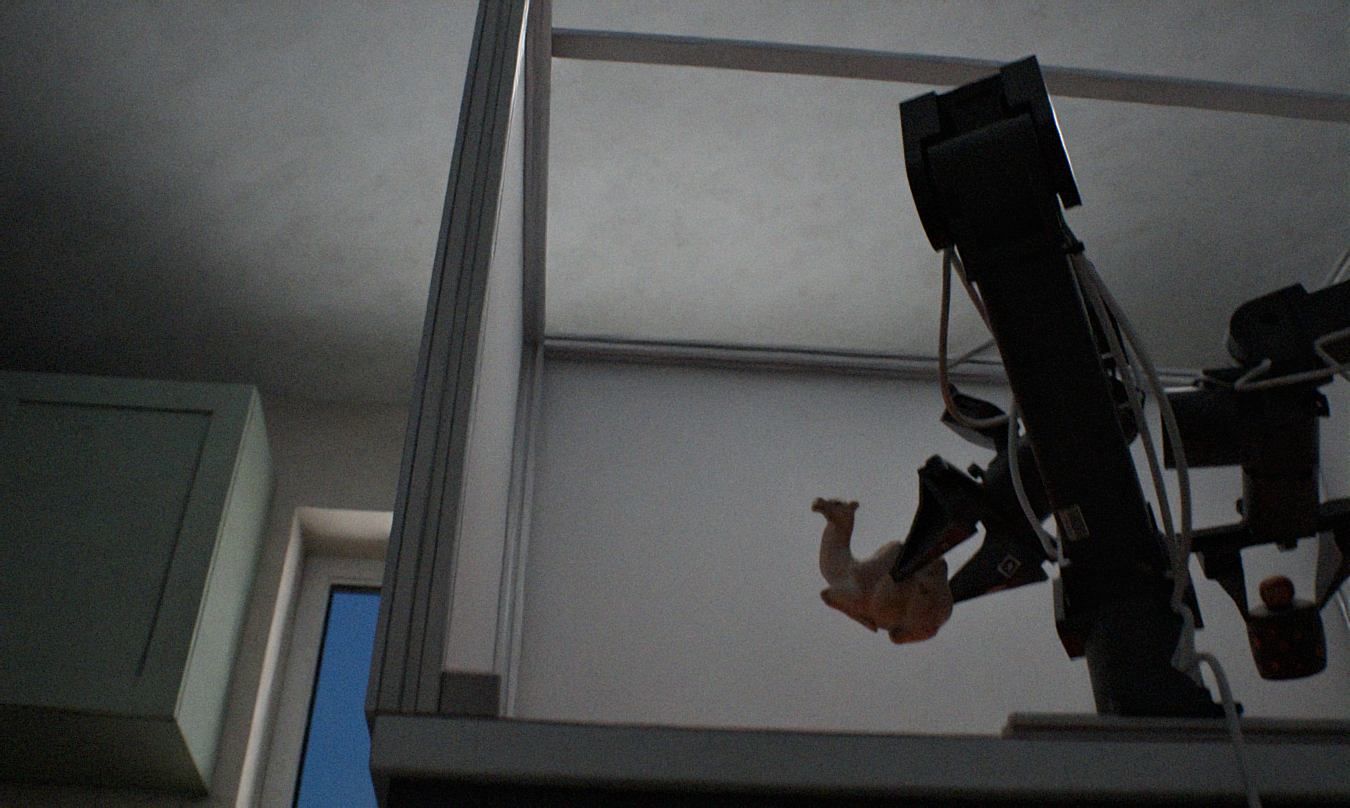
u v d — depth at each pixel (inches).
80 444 98.46
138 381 102.40
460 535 29.49
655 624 68.63
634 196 100.93
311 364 115.54
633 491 73.91
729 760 25.72
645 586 70.05
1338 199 100.27
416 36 89.95
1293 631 40.94
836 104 94.25
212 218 102.56
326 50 90.76
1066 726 27.29
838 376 80.55
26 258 105.72
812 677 67.35
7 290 108.52
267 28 89.33
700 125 95.77
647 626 68.52
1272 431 37.75
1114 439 29.69
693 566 71.08
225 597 96.94
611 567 70.63
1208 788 26.04
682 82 92.90
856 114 94.90
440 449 30.31
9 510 94.16
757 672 67.30
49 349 114.10
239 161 98.23
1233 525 40.74
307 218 102.61
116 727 86.48
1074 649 30.87
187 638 88.71
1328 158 97.20
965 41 90.02
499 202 35.69
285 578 108.42
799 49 64.46
